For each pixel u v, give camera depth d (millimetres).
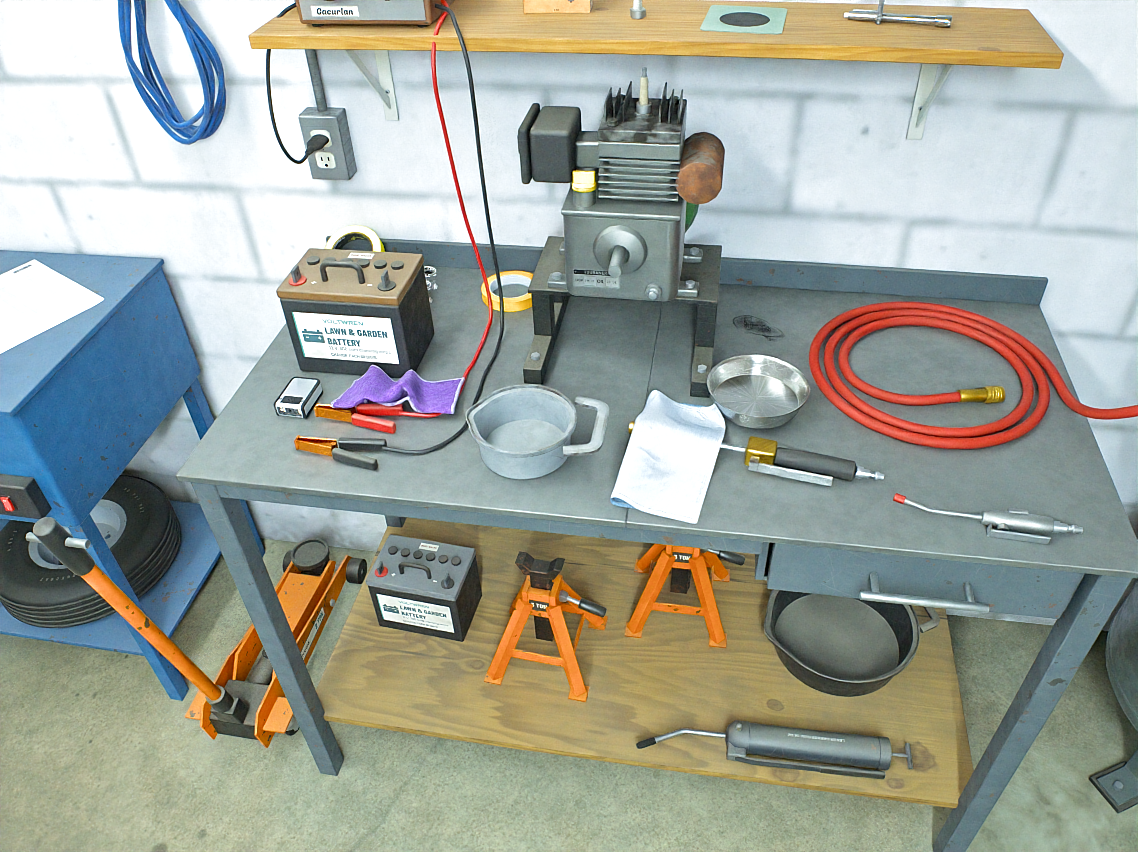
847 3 1258
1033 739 1330
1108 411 1203
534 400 1287
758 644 1816
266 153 1588
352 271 1359
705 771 1611
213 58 1425
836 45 1118
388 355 1372
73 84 1560
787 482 1196
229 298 1825
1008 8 1224
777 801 1751
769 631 1747
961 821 1522
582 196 1231
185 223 1719
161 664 1878
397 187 1589
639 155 1190
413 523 2111
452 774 1820
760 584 1935
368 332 1348
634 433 1234
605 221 1236
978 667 1967
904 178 1418
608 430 1291
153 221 1729
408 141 1526
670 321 1500
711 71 1362
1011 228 1441
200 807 1779
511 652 1742
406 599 1790
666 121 1190
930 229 1467
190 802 1787
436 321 1525
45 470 1483
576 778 1804
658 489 1190
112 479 1656
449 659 1814
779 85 1358
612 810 1750
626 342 1458
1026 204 1410
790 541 1123
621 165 1210
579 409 1330
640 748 1620
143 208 1713
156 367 1762
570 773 1813
